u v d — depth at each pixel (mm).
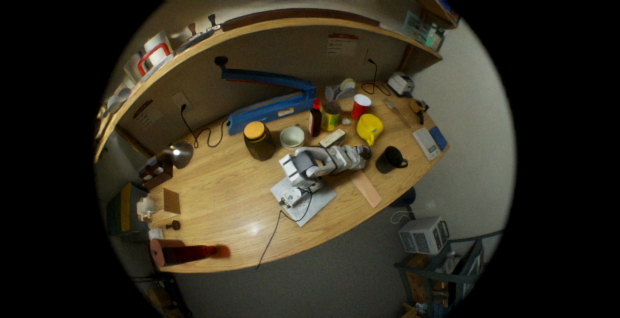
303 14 200
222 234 386
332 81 724
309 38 445
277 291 864
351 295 833
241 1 205
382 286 844
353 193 466
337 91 678
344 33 452
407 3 235
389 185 478
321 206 429
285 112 581
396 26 411
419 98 736
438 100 582
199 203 428
